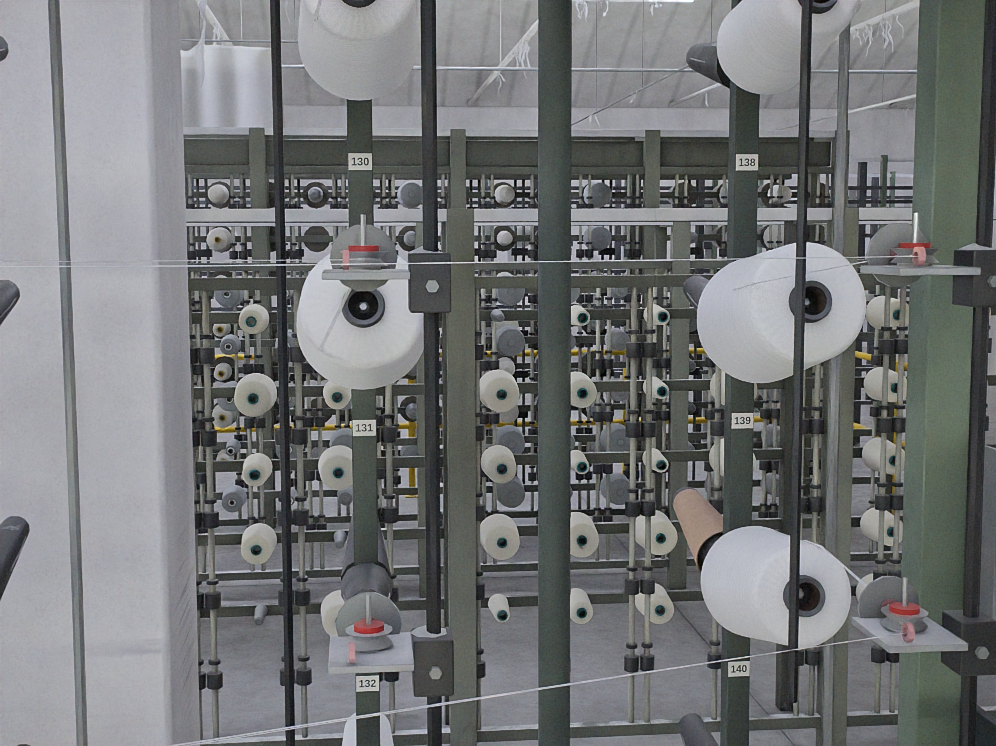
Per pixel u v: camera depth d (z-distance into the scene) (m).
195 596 2.825
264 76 8.485
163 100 2.464
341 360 1.110
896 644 0.929
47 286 2.350
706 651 5.775
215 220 4.166
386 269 0.908
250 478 4.600
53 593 2.408
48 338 2.359
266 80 8.492
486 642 5.908
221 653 5.773
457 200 7.682
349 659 0.882
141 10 2.318
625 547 7.683
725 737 1.400
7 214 2.329
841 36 1.341
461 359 4.287
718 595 1.272
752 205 1.339
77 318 2.361
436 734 0.918
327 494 6.983
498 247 8.266
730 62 1.246
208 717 5.013
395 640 0.940
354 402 1.316
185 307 2.726
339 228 10.043
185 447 2.694
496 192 8.098
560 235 1.317
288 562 0.977
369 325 1.107
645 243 7.829
